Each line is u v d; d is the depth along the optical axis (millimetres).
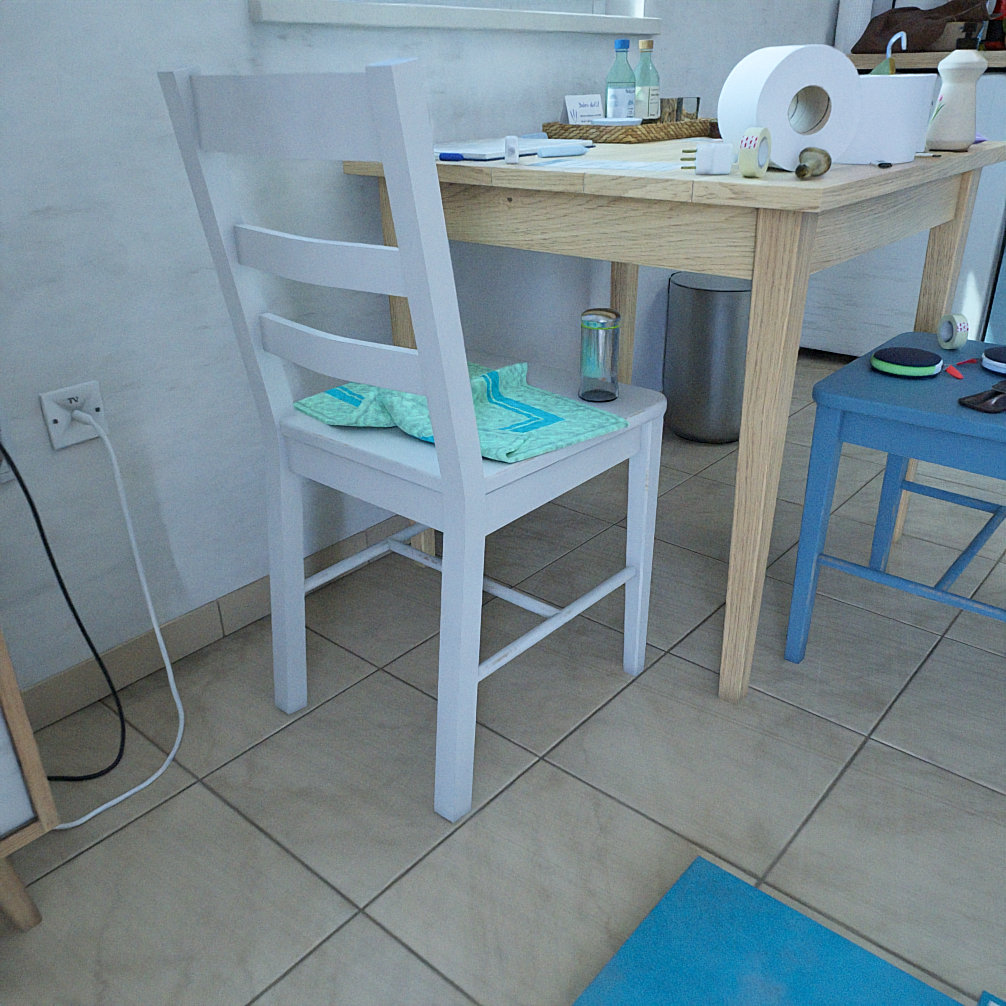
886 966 923
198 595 1498
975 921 1017
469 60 1630
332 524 1685
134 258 1261
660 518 1943
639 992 901
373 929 1019
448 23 1534
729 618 1317
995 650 1487
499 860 1106
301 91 853
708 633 1544
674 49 2098
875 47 2514
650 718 1344
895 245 2673
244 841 1140
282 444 1211
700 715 1348
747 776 1231
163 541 1420
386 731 1326
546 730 1323
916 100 1186
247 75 888
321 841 1138
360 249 921
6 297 1148
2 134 1095
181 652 1494
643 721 1338
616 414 1192
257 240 1032
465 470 984
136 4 1171
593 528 1905
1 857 938
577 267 2043
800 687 1406
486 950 993
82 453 1280
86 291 1223
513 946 997
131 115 1205
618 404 1227
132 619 1415
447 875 1086
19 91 1096
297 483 1249
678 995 898
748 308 2153
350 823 1164
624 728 1324
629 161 1301
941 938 998
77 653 1359
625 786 1217
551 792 1209
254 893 1067
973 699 1373
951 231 1555
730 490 2067
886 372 1321
